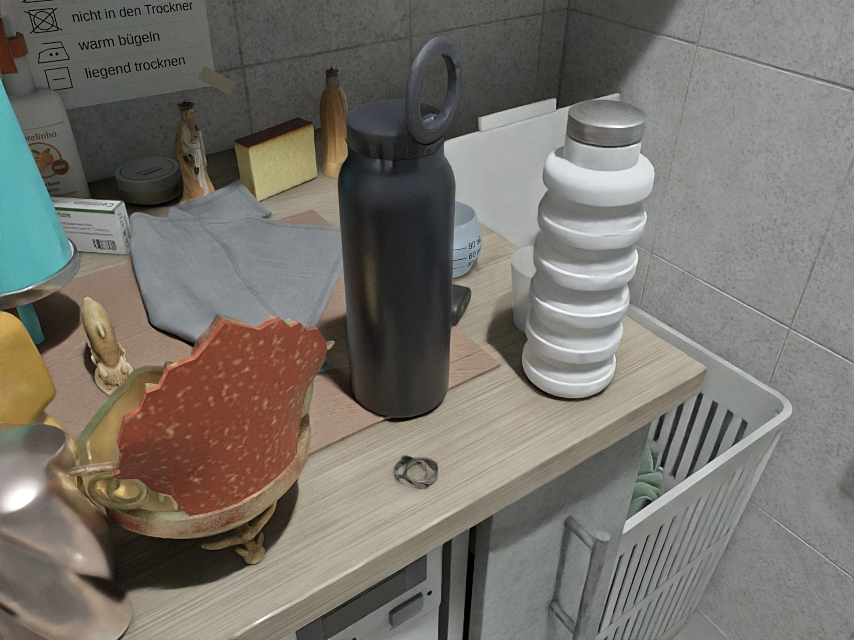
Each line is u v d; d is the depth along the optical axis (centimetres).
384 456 50.9
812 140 91.2
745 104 97.1
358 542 45.0
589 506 64.5
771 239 100.6
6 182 49.9
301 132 82.8
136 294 66.4
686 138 106.6
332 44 96.2
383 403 52.7
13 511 31.1
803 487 110.1
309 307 64.8
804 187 94.1
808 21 86.8
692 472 128.9
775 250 100.6
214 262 69.0
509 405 55.2
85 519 34.7
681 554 108.6
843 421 100.8
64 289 67.0
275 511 46.9
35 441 33.6
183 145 74.9
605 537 59.4
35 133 71.8
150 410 31.5
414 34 102.7
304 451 41.8
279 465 39.4
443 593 63.2
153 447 32.8
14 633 35.7
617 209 46.3
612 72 113.8
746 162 99.8
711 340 115.3
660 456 128.9
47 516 32.2
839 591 111.0
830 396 101.1
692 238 111.7
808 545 113.0
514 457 50.9
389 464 50.3
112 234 71.5
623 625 109.7
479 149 98.1
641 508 116.8
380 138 41.6
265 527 45.9
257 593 42.1
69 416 53.4
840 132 88.1
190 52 86.0
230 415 34.5
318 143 96.3
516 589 64.2
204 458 35.1
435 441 52.1
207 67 88.0
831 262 94.5
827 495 107.0
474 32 108.5
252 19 88.5
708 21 97.5
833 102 87.6
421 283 46.8
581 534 61.7
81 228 71.5
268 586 42.5
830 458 104.5
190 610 41.2
